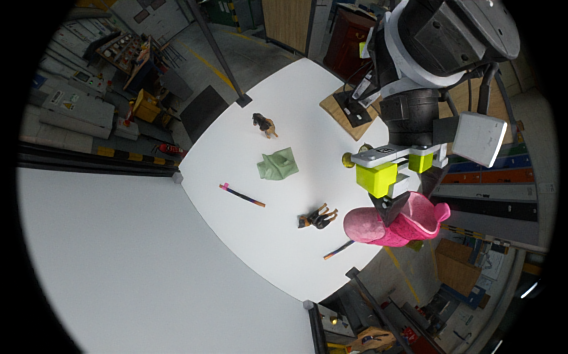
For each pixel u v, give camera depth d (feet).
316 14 1.926
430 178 0.251
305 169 1.279
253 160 1.283
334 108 1.277
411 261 3.654
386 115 0.234
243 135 1.304
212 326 0.308
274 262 1.196
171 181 1.107
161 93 3.547
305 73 1.382
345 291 2.352
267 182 1.266
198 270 0.653
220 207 1.241
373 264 3.719
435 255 3.588
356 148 1.301
